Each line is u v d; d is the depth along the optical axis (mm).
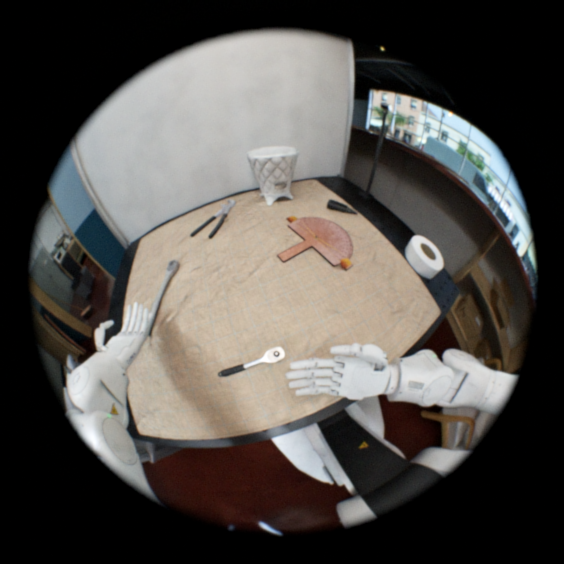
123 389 110
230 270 422
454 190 652
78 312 1099
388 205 1605
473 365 87
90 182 186
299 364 223
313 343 313
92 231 424
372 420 438
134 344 184
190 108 249
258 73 193
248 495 311
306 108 393
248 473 475
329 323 334
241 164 568
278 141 525
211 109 293
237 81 210
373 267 410
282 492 353
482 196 1856
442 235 1028
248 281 401
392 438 533
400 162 1086
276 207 578
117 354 139
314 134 526
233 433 208
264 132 467
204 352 305
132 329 224
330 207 553
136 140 230
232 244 477
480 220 488
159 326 336
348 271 405
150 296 387
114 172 260
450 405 91
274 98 329
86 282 1176
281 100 343
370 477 79
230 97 276
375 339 305
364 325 325
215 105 285
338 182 723
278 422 226
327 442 259
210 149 446
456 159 2241
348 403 238
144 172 371
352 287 379
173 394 244
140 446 210
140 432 152
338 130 524
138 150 274
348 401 240
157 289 400
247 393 260
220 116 339
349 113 412
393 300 352
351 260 425
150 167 371
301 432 450
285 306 361
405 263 415
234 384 270
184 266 441
